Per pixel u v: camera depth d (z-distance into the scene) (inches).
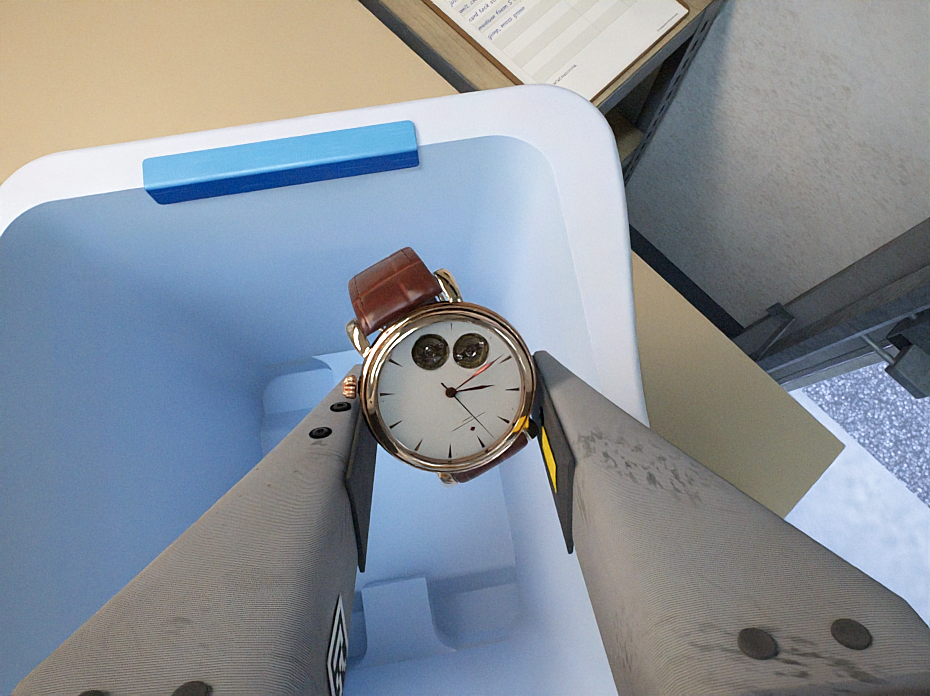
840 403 58.61
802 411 24.02
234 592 3.67
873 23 28.51
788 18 31.48
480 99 11.71
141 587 3.76
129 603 3.63
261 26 27.25
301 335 19.99
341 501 4.65
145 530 14.14
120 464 13.61
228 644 3.32
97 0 27.39
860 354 44.38
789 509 23.21
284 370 23.27
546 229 12.39
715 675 3.04
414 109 11.64
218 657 3.24
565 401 5.66
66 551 11.42
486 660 18.80
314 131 11.50
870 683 2.98
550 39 31.14
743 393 24.13
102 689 3.11
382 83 26.75
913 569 55.48
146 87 26.50
